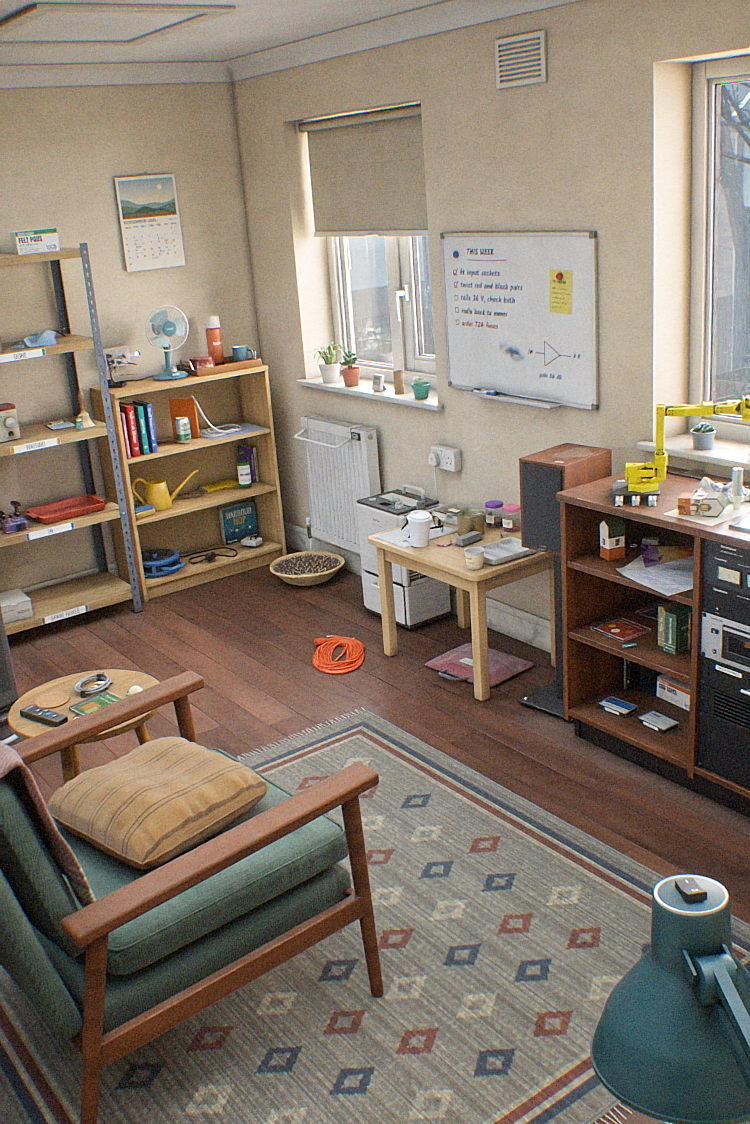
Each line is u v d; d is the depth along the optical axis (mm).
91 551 5277
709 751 3145
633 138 3377
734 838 3043
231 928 2316
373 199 4681
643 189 3397
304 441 5267
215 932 2305
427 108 4103
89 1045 2033
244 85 5074
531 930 2734
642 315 3531
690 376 3658
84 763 3732
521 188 3819
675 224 3460
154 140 4993
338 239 5131
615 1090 771
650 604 3660
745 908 2753
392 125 4461
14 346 4609
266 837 2176
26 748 2606
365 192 4714
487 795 3348
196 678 2866
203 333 5366
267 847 2400
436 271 4304
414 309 4802
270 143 5021
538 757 3551
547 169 3698
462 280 4176
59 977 2052
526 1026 2422
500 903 2846
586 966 2593
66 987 2191
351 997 2554
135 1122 2239
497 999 2511
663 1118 742
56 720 2841
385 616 4334
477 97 3877
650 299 3488
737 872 2896
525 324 3961
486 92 3834
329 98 4575
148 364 5232
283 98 4846
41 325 4883
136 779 2450
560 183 3668
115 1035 2073
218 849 2141
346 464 5007
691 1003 752
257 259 5371
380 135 4537
